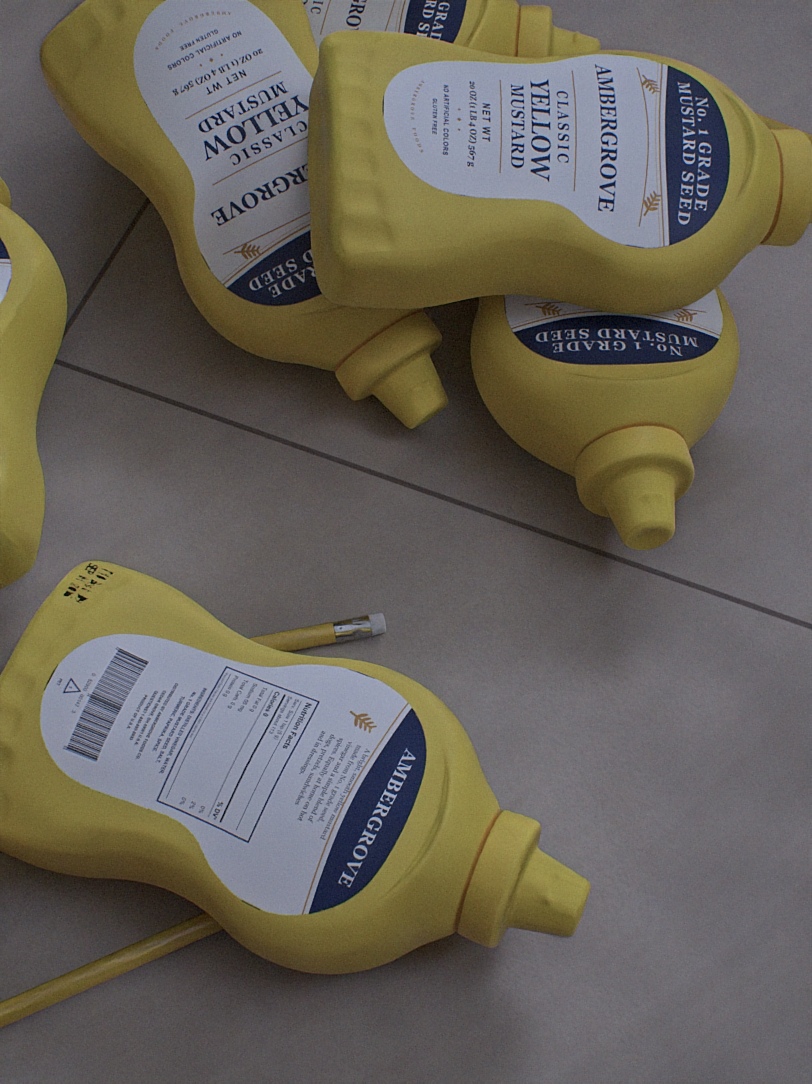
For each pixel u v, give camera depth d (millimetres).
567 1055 588
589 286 645
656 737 645
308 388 719
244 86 682
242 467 700
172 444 705
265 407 714
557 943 606
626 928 609
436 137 628
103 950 603
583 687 654
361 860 562
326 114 630
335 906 560
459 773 572
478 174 628
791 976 602
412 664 658
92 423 709
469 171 627
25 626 664
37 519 644
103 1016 592
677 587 675
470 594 673
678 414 657
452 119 633
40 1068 584
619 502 650
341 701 586
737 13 825
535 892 568
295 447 705
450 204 624
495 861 563
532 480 698
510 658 660
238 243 679
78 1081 582
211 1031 590
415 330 685
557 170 633
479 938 571
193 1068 584
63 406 713
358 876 560
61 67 686
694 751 642
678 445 653
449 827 561
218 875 566
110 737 580
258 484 696
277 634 656
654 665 659
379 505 692
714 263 643
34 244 683
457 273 631
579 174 635
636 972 602
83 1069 584
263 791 571
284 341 682
